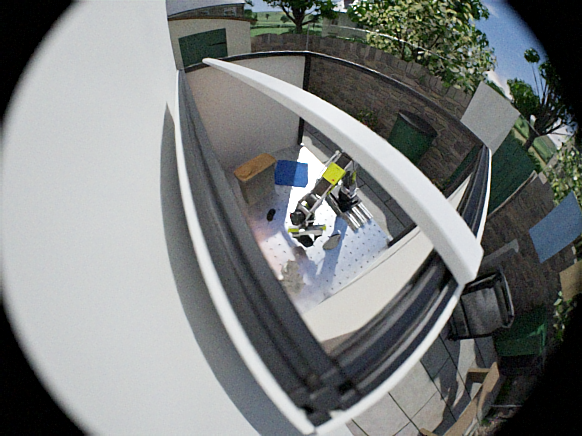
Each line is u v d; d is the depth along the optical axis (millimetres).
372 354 60
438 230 86
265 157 940
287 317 72
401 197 107
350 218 992
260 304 81
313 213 696
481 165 184
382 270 421
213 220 99
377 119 2465
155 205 228
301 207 708
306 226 697
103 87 89
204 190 113
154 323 103
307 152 1359
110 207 107
